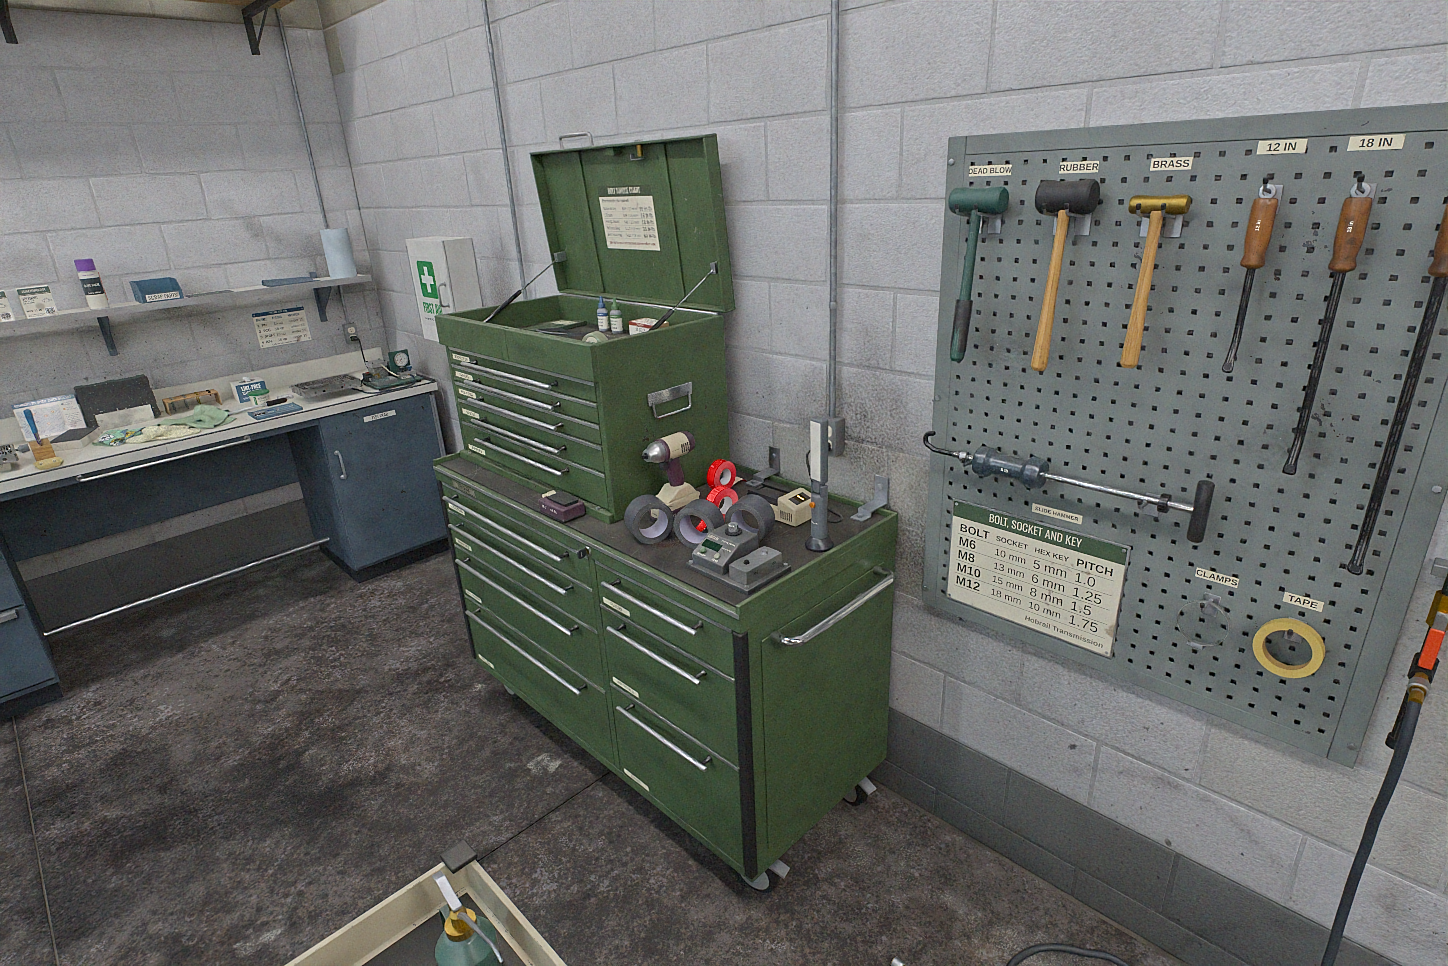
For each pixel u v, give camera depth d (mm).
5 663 2828
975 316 1683
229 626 3468
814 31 1782
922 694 2159
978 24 1520
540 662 2433
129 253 3305
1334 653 1382
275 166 3615
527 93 2631
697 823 2017
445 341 2419
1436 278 1108
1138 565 1590
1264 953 1667
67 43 3012
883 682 2162
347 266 3754
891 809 2299
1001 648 1923
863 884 2063
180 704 2948
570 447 2100
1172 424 1463
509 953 1074
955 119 1610
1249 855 1628
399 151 3425
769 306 2140
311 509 3977
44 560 3344
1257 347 1328
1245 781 1588
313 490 3834
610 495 2027
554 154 2493
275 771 2579
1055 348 1579
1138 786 1766
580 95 2438
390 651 3218
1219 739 1601
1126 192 1401
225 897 2121
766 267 2101
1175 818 1724
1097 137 1408
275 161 3610
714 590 1695
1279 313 1291
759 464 2356
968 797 2152
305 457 3757
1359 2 1128
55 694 3007
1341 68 1164
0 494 2722
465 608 2757
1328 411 1303
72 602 3450
